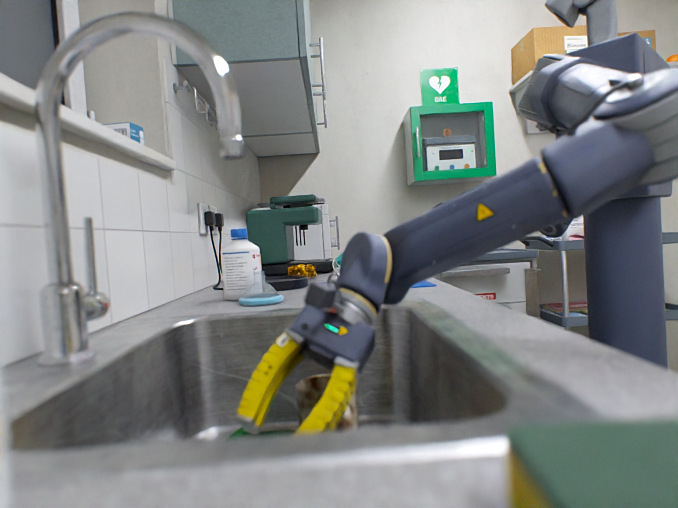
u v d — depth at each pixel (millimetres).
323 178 2467
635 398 296
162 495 217
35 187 568
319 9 2437
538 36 2190
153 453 257
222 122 485
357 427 605
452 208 538
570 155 483
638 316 986
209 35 1143
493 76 2463
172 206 1061
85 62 1057
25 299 536
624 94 486
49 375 442
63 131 652
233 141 484
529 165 505
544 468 157
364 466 232
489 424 266
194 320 725
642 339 986
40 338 558
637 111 462
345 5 2439
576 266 2504
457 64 2458
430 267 555
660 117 453
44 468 244
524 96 904
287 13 1145
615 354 395
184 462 240
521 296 2052
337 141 2462
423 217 557
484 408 365
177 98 1151
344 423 545
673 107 448
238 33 1144
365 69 2451
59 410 395
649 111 454
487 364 383
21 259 534
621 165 473
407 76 2456
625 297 992
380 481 217
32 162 565
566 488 144
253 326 733
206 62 482
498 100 2468
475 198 526
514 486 179
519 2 2453
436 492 205
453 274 2010
